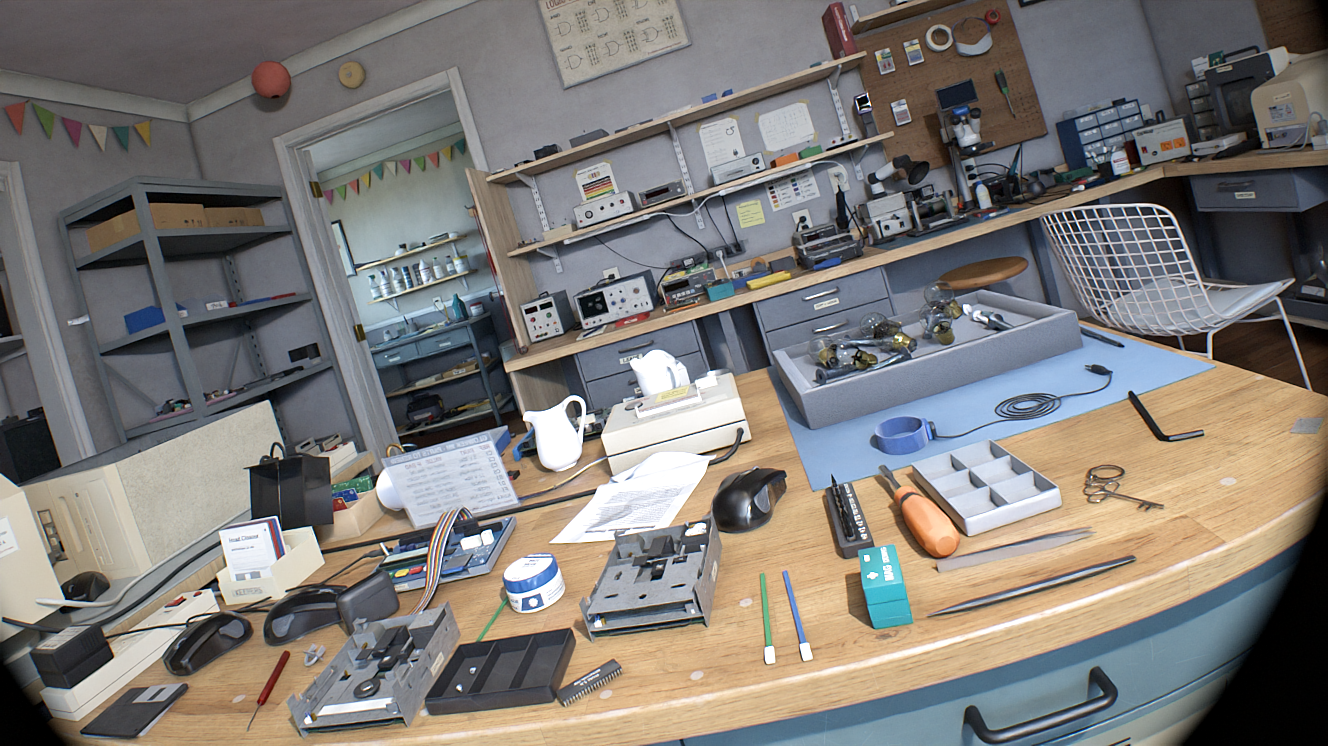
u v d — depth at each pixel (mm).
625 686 452
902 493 560
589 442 1105
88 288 2404
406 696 478
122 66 2540
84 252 2429
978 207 2523
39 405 2519
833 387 834
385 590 666
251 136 3189
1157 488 459
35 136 2314
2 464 2102
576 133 2961
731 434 867
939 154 2725
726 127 2868
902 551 512
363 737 464
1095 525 448
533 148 2993
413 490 904
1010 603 404
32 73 2283
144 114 2932
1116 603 375
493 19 2984
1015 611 395
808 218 2837
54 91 2432
